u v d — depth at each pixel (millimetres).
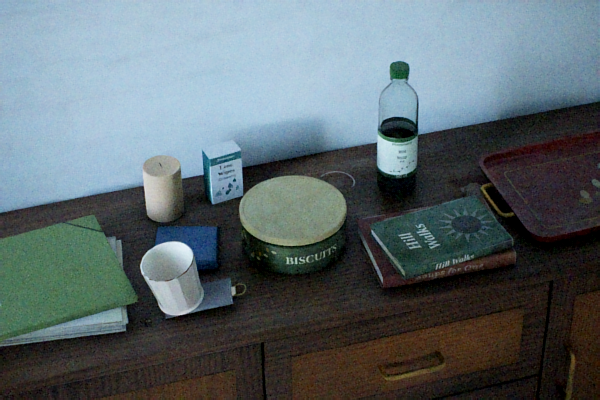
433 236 2417
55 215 2563
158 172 2494
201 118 2600
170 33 2479
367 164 2665
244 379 2369
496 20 2656
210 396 2367
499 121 2768
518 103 2786
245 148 2666
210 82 2560
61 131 2532
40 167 2563
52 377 2242
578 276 2450
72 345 2294
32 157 2546
